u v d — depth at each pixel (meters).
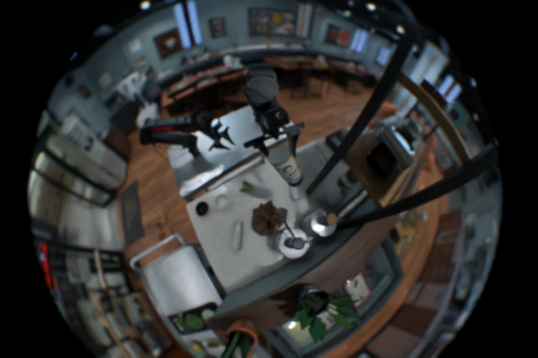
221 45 1.875
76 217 1.208
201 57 1.955
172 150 0.730
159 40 0.865
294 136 0.304
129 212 1.451
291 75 2.051
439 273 0.597
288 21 1.550
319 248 0.477
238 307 0.289
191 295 0.502
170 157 0.710
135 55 0.794
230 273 0.519
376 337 0.710
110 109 1.344
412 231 0.659
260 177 0.683
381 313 0.957
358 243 0.334
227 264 0.533
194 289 0.517
